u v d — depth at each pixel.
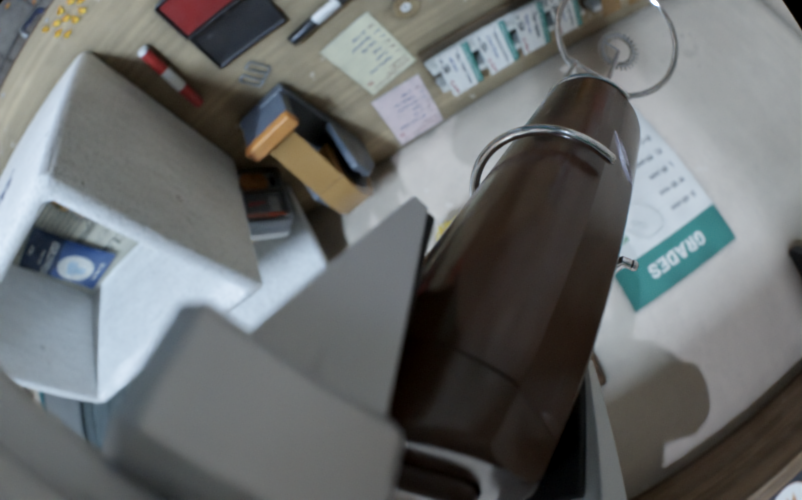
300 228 0.725
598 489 0.053
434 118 0.750
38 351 0.535
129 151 0.396
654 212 0.553
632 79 0.620
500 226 0.066
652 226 0.550
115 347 0.632
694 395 0.463
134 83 0.456
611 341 0.544
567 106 0.097
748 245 0.469
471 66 0.617
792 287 0.414
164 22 0.405
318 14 0.482
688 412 0.461
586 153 0.081
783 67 0.461
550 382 0.054
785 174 0.448
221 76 0.517
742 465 0.285
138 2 0.362
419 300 0.060
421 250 0.055
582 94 0.102
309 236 0.721
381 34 0.557
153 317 0.602
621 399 0.515
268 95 0.567
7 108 0.355
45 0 0.662
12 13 0.611
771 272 0.440
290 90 0.578
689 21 0.582
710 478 0.324
